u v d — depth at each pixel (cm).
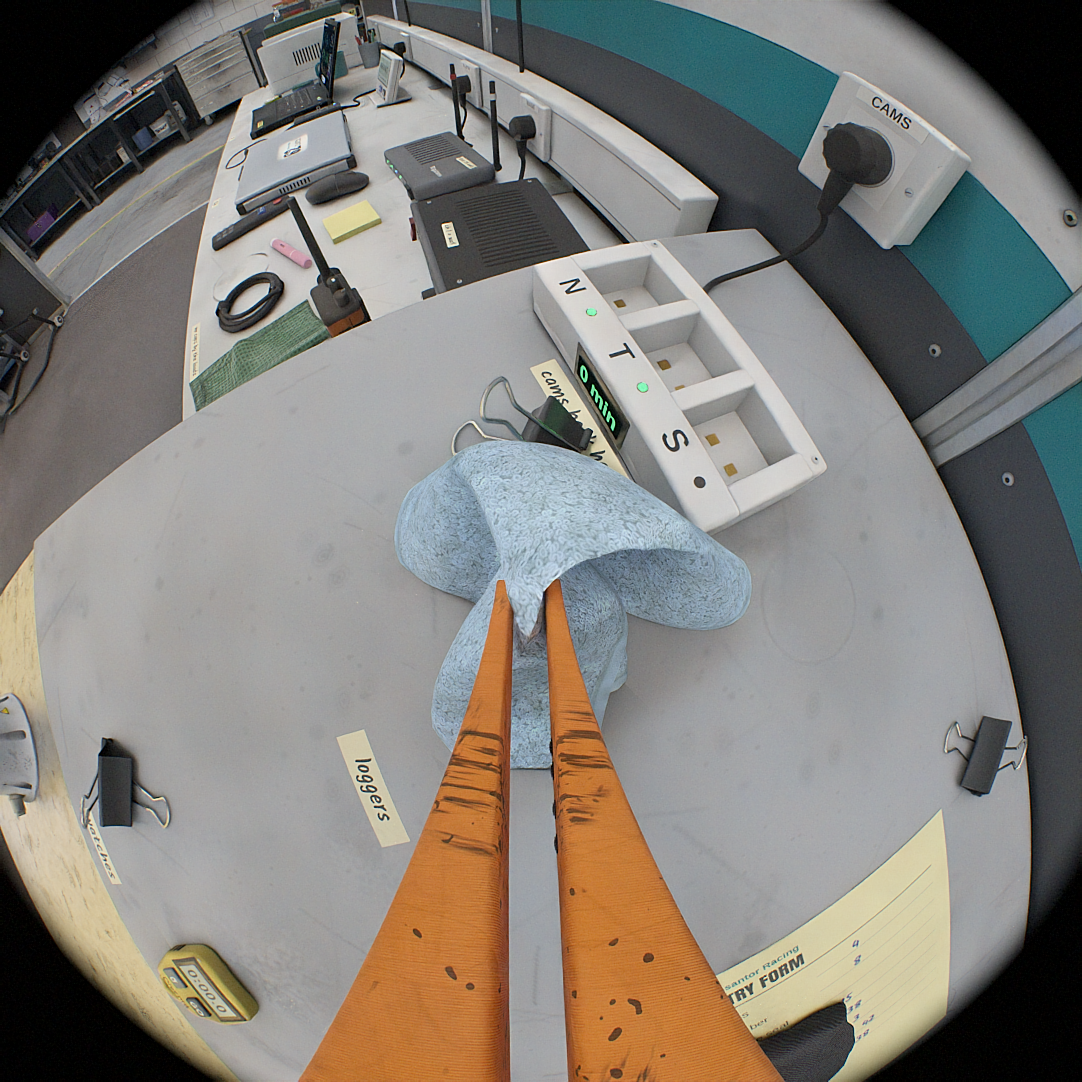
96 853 13.8
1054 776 13.5
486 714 6.9
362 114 63.4
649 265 21.5
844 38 9.8
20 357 134.0
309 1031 11.9
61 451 121.0
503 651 8.4
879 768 17.3
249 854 15.6
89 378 132.1
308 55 67.0
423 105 63.3
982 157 8.5
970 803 16.0
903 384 23.1
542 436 19.3
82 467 118.5
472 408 22.4
